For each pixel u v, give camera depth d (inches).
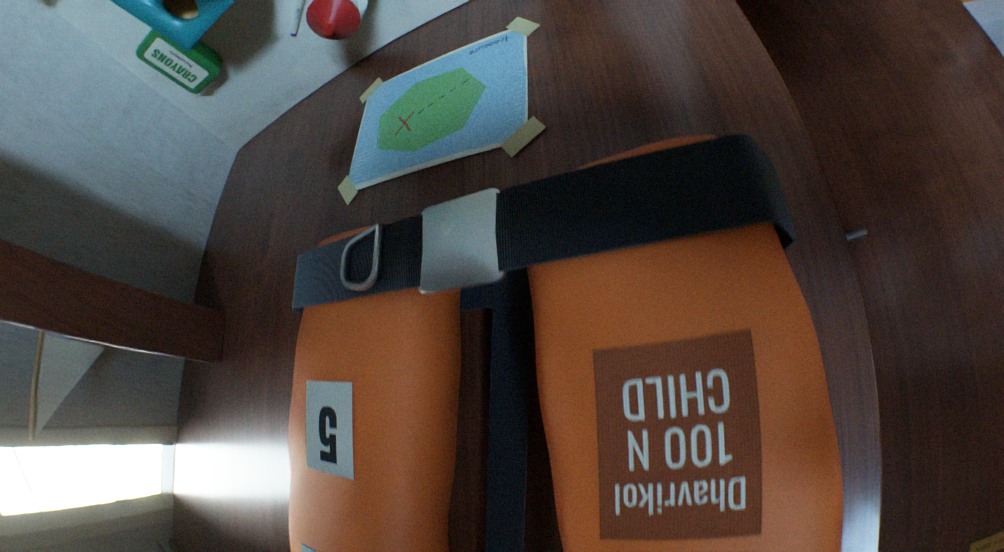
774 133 7.94
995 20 16.71
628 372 5.27
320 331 8.70
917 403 13.72
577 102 10.97
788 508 3.71
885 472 13.68
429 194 12.76
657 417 4.90
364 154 15.22
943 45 15.35
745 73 8.62
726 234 5.21
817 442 3.92
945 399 12.71
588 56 11.25
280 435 13.57
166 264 19.58
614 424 5.15
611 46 10.94
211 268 21.14
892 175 17.22
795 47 22.25
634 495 4.71
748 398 4.37
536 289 6.80
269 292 16.33
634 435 4.97
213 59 15.27
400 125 14.59
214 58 15.32
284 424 13.58
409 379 7.56
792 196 7.44
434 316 8.28
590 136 10.45
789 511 3.69
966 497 10.04
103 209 14.91
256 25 14.61
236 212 21.03
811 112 20.93
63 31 9.86
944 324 13.77
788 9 23.00
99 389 14.42
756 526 3.78
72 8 9.40
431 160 13.11
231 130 21.96
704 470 4.37
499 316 9.27
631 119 9.98
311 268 9.38
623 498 4.77
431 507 7.35
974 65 13.72
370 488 6.98
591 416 5.44
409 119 14.42
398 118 14.80
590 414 5.45
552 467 5.96
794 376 4.28
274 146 20.63
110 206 15.35
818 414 4.05
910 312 15.22
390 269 7.94
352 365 7.88
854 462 5.36
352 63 18.35
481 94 12.90
